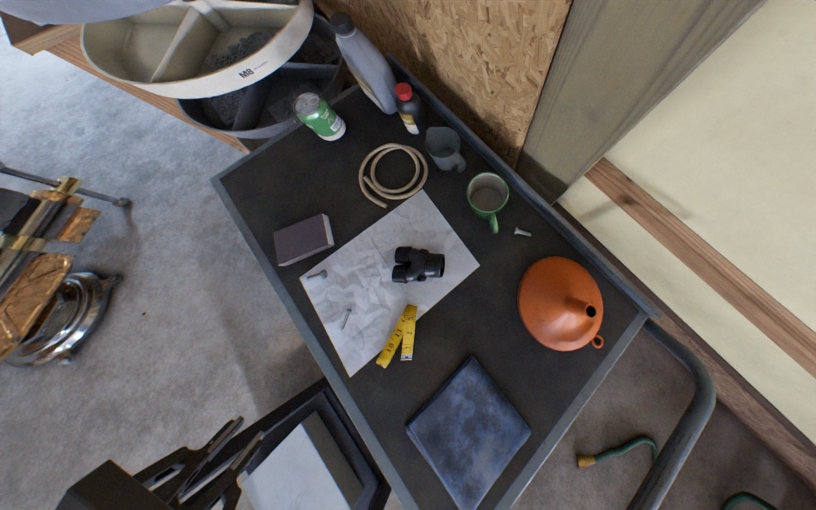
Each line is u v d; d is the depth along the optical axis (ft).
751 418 3.412
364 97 2.411
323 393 3.458
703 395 1.453
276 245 1.841
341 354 1.680
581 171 1.696
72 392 3.816
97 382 3.862
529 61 1.323
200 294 4.305
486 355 1.687
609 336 1.733
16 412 3.726
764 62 1.075
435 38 1.937
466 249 1.926
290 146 2.220
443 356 1.682
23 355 3.755
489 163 2.192
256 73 2.242
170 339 4.070
